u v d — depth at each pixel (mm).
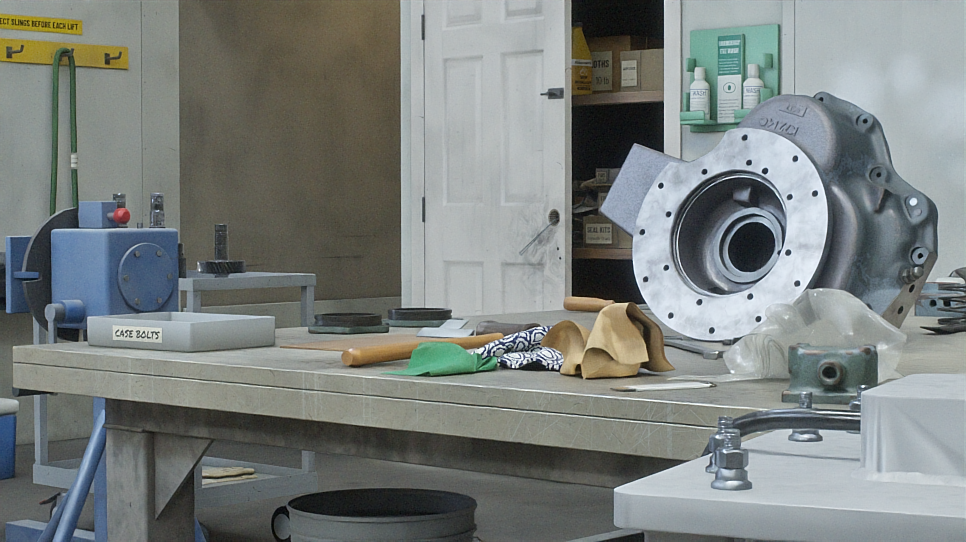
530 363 2547
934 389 1346
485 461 2419
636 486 1281
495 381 2338
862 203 2972
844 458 1419
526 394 2238
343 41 9617
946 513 1167
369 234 9785
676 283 3055
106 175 8536
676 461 2218
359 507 3121
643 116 8111
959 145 6039
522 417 2244
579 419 2186
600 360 2366
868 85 6253
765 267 3061
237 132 9107
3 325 8146
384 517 2837
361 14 9708
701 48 6692
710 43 6666
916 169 6144
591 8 8283
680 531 1238
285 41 9324
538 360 2480
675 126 6782
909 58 6149
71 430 8422
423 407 2351
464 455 2443
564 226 7009
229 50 9058
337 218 9613
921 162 6131
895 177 3015
